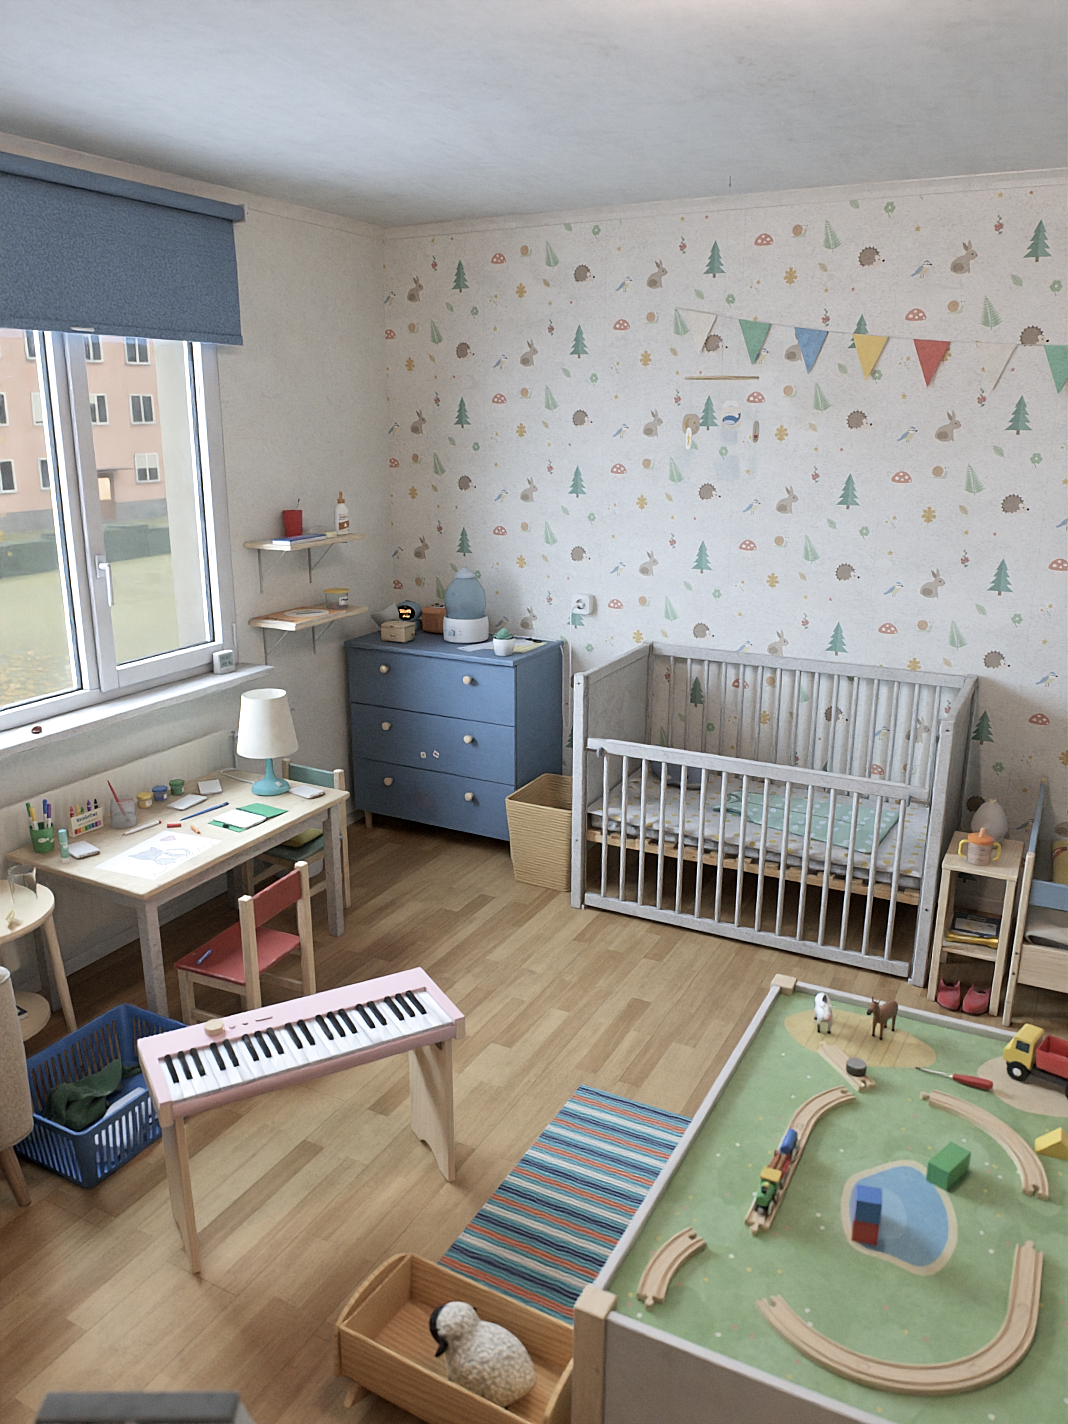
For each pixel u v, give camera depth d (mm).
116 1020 2902
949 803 3403
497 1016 3179
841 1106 2029
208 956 2937
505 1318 1961
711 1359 1456
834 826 3589
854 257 3533
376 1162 2550
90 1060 2829
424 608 4502
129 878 2885
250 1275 2206
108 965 3462
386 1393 1852
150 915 2866
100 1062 2939
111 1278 2193
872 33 2071
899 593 3728
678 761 3548
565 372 4114
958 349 3453
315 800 3476
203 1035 2288
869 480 3684
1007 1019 3105
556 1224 2346
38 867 2983
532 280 4086
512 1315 1951
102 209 3046
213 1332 2064
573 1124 2683
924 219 3407
